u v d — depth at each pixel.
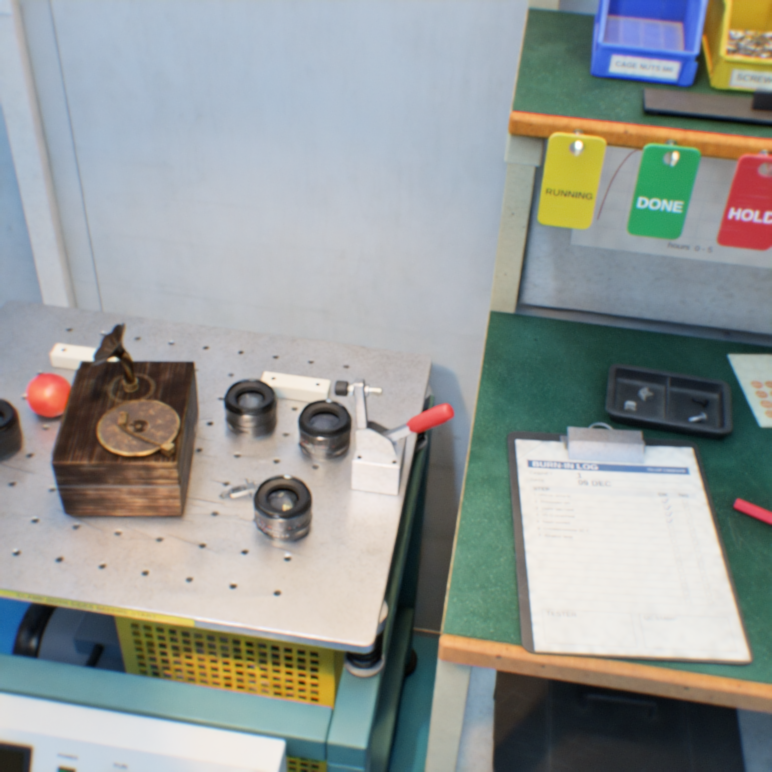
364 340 1.620
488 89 1.331
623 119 0.983
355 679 1.215
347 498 1.273
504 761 1.493
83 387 1.260
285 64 1.352
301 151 1.428
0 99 1.449
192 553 1.197
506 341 1.406
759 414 1.315
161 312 1.647
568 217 1.009
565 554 1.123
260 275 1.572
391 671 1.765
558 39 1.120
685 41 1.097
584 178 0.981
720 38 1.035
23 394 1.389
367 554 1.208
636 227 1.004
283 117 1.400
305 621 1.133
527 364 1.371
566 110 0.992
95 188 1.518
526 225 1.367
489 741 1.687
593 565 1.113
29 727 1.162
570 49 1.101
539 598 1.076
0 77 1.395
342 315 1.596
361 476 1.267
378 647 1.199
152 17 1.339
